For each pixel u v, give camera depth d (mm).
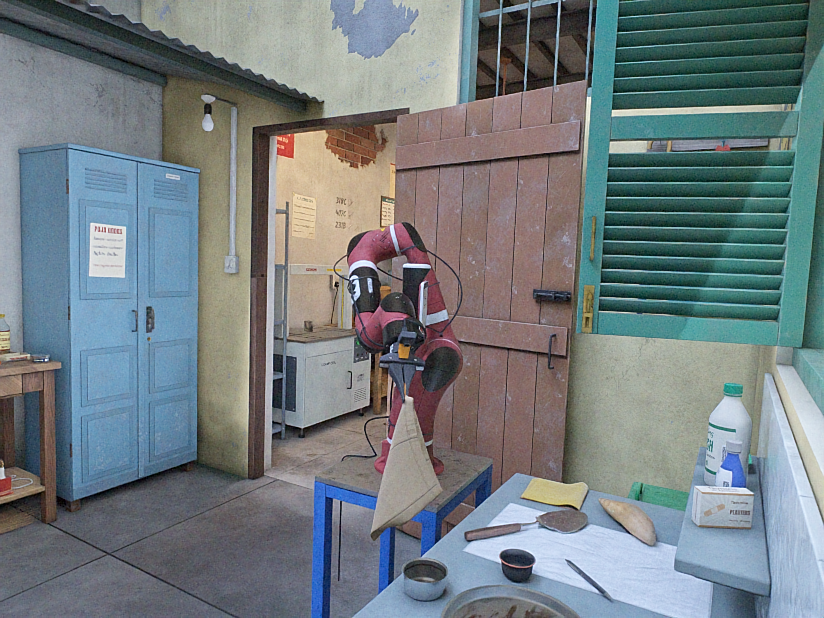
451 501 1500
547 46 4909
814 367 916
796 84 1140
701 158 1188
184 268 3310
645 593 1030
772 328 1168
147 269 3111
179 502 3042
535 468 2292
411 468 1263
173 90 3567
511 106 2299
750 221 1174
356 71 2850
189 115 3503
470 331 2458
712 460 1072
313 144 4917
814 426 723
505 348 2362
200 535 2691
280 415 4281
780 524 709
